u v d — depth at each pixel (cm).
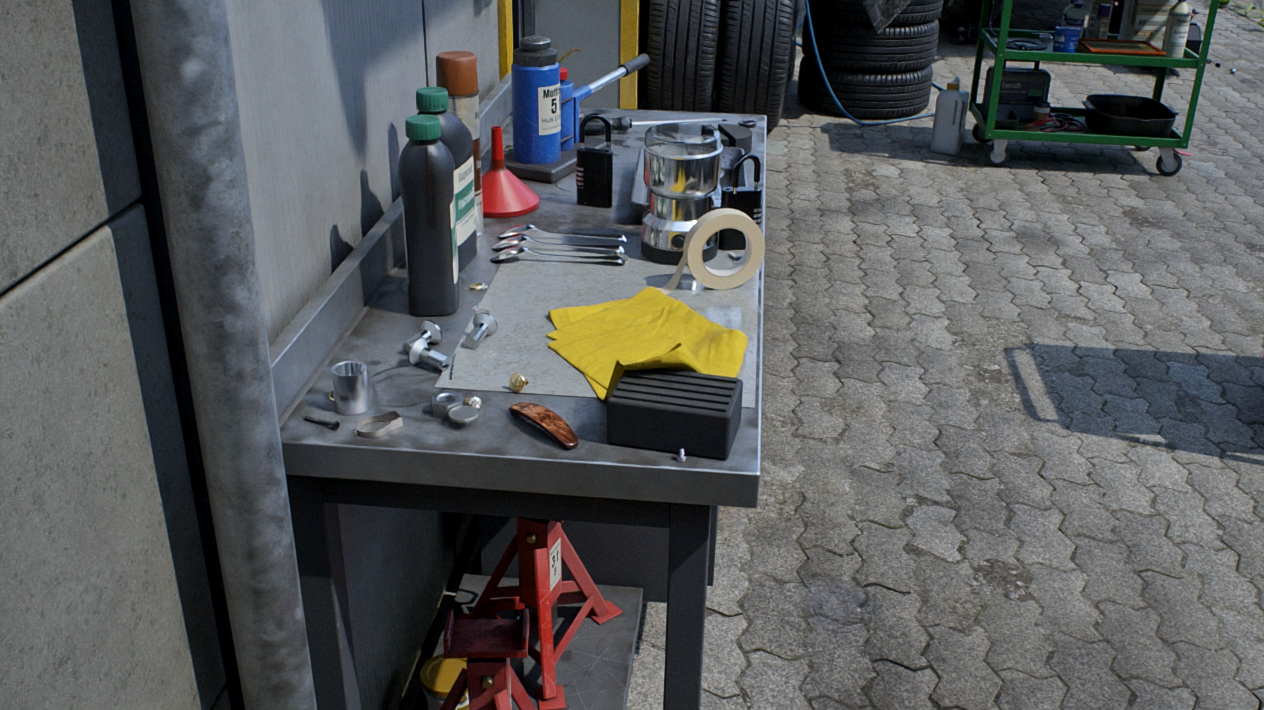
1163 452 285.1
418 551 193.6
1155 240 415.7
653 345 135.0
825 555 245.5
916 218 431.5
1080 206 447.2
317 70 135.6
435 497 121.0
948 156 501.7
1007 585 237.4
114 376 100.8
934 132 503.5
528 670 187.6
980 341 339.2
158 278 107.7
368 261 145.7
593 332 137.8
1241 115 575.2
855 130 535.6
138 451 105.7
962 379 317.8
